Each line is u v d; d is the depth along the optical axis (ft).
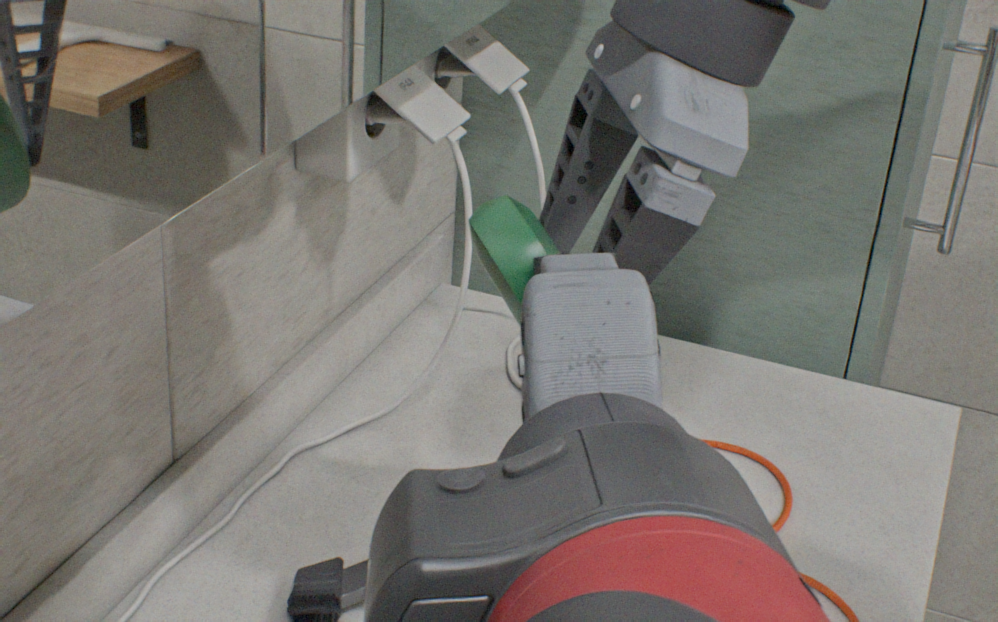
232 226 2.997
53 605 2.591
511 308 1.748
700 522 1.018
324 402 3.554
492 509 1.101
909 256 5.257
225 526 3.071
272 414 3.291
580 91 1.928
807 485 3.382
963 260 5.189
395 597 1.038
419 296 4.040
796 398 3.747
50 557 2.632
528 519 1.070
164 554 2.949
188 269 2.863
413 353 3.810
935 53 3.586
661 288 4.150
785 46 3.713
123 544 2.780
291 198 3.230
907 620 2.958
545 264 1.383
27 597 2.575
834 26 3.645
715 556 0.969
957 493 5.604
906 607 2.996
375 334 3.787
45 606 2.566
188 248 2.844
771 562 1.001
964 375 5.378
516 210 1.745
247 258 3.094
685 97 1.592
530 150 4.114
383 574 1.068
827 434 3.596
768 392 3.764
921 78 3.626
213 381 3.076
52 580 2.622
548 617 0.922
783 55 3.725
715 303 4.107
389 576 1.049
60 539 2.650
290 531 3.072
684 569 0.946
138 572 2.863
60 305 2.476
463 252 4.345
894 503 3.341
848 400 3.758
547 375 1.299
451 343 3.875
